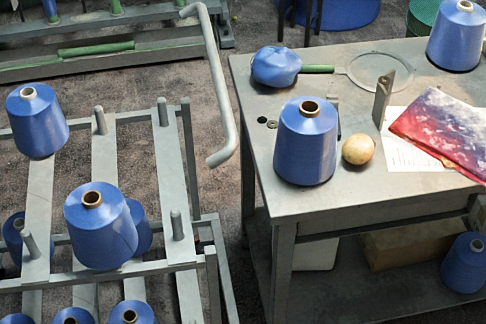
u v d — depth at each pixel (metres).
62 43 2.799
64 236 1.940
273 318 1.549
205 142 2.452
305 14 2.964
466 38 1.407
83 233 1.166
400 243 1.721
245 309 1.921
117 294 1.964
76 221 1.165
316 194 1.217
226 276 1.830
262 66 1.398
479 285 1.698
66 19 2.686
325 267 1.781
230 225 2.159
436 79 1.468
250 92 1.439
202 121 2.539
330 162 1.202
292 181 1.219
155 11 2.707
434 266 1.801
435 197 1.229
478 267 1.626
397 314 1.691
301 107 1.146
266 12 3.113
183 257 1.282
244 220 1.943
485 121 1.331
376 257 1.730
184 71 2.776
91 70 2.747
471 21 1.388
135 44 2.875
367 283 1.768
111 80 2.743
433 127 1.330
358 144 1.230
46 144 1.462
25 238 1.223
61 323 1.542
